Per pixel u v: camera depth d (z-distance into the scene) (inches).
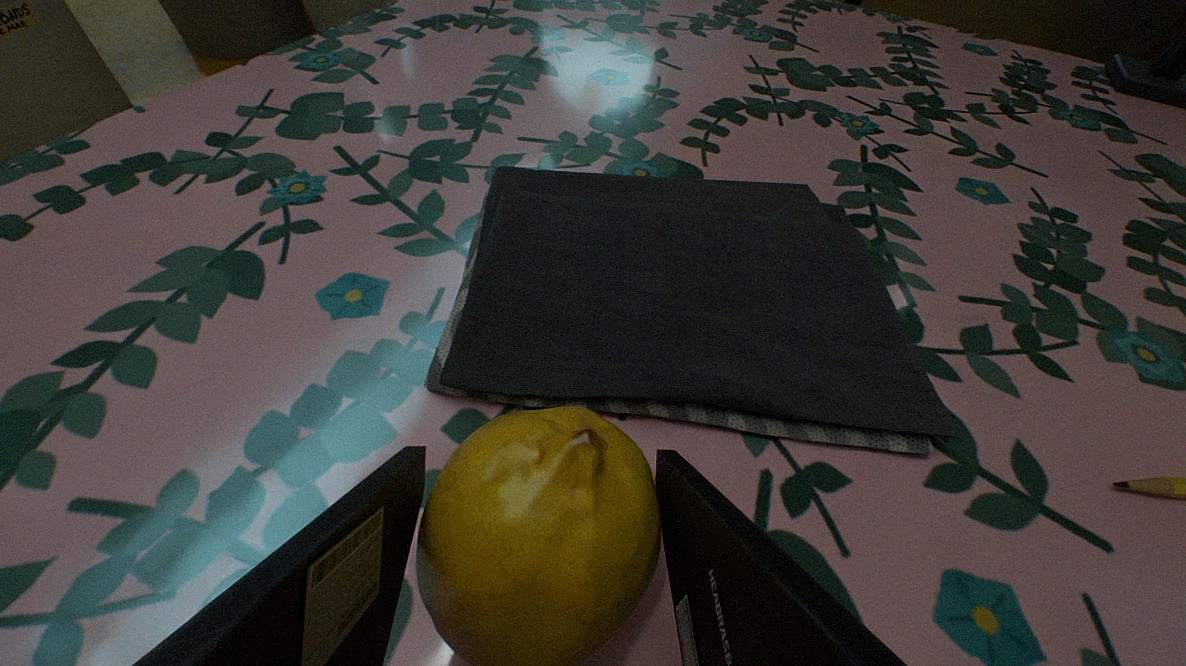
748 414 6.77
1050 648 5.43
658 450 4.20
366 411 6.74
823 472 6.59
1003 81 15.25
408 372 7.18
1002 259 9.70
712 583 2.73
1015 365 7.99
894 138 12.50
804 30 16.91
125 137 10.44
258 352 7.23
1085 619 5.64
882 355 7.51
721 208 9.82
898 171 11.52
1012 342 8.31
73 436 6.25
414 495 3.75
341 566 2.39
